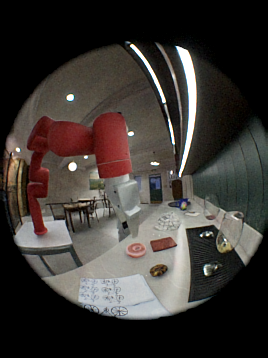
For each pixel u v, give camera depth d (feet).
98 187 21.085
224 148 0.770
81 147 0.421
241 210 0.383
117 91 2.949
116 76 1.786
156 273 0.390
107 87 2.496
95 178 20.438
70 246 0.722
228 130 0.408
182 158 1.570
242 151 0.343
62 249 0.566
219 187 1.149
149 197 19.971
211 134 0.620
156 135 8.676
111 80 2.017
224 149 0.778
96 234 5.550
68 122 0.281
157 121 6.308
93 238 4.828
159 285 0.264
